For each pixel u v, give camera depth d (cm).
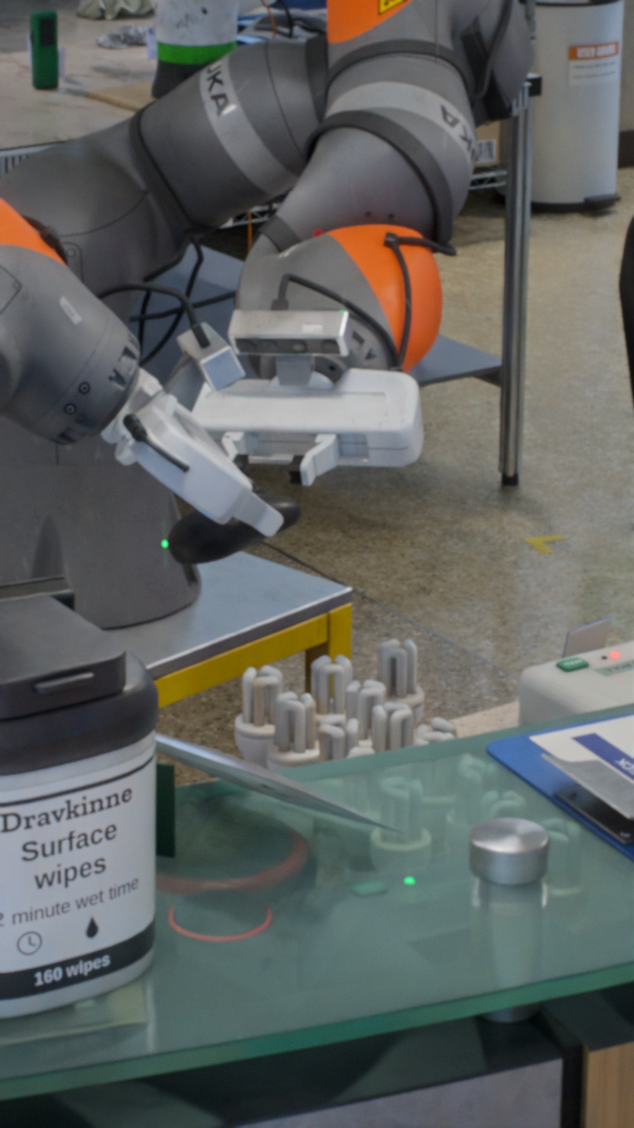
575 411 588.3
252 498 204.6
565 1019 154.3
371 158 242.9
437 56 249.3
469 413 586.7
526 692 215.0
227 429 220.7
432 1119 148.9
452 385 605.0
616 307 663.3
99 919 137.8
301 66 265.1
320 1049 151.3
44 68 503.6
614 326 648.3
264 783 149.2
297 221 243.4
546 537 517.3
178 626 282.5
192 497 199.6
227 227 733.2
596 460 558.7
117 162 276.6
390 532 519.6
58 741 133.1
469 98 256.8
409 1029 153.3
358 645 468.8
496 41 258.8
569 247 715.6
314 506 532.6
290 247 242.1
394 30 249.9
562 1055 151.8
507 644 469.5
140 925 139.9
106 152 277.1
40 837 134.4
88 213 269.9
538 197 749.1
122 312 274.3
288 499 211.3
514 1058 150.5
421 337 235.2
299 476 215.7
